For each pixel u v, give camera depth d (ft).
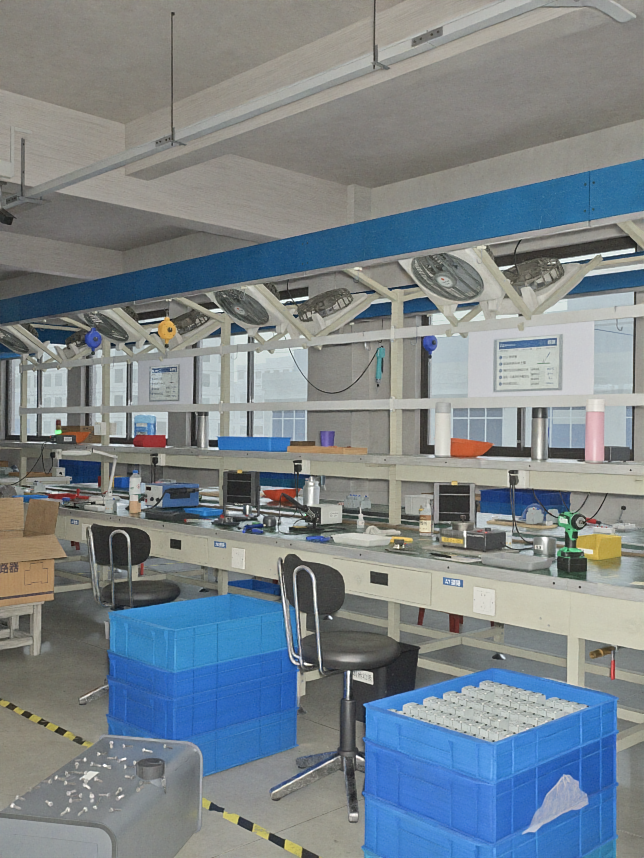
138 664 10.489
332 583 9.436
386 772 7.828
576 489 11.857
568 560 9.800
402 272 28.752
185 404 18.089
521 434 25.867
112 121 23.580
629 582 9.177
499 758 7.101
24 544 15.429
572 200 9.635
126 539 12.787
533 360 12.301
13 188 22.286
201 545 13.868
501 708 8.166
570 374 11.902
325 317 16.275
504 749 7.145
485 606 10.042
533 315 12.298
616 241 23.777
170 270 14.984
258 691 10.983
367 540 11.639
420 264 12.084
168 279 15.025
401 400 13.986
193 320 19.412
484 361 12.888
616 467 10.780
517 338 12.489
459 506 12.475
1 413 49.512
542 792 7.515
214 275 14.123
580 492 24.190
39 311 18.279
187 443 37.189
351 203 29.293
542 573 9.682
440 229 10.908
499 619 9.944
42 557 15.358
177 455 18.343
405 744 7.676
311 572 9.451
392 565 11.072
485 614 10.078
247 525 13.611
